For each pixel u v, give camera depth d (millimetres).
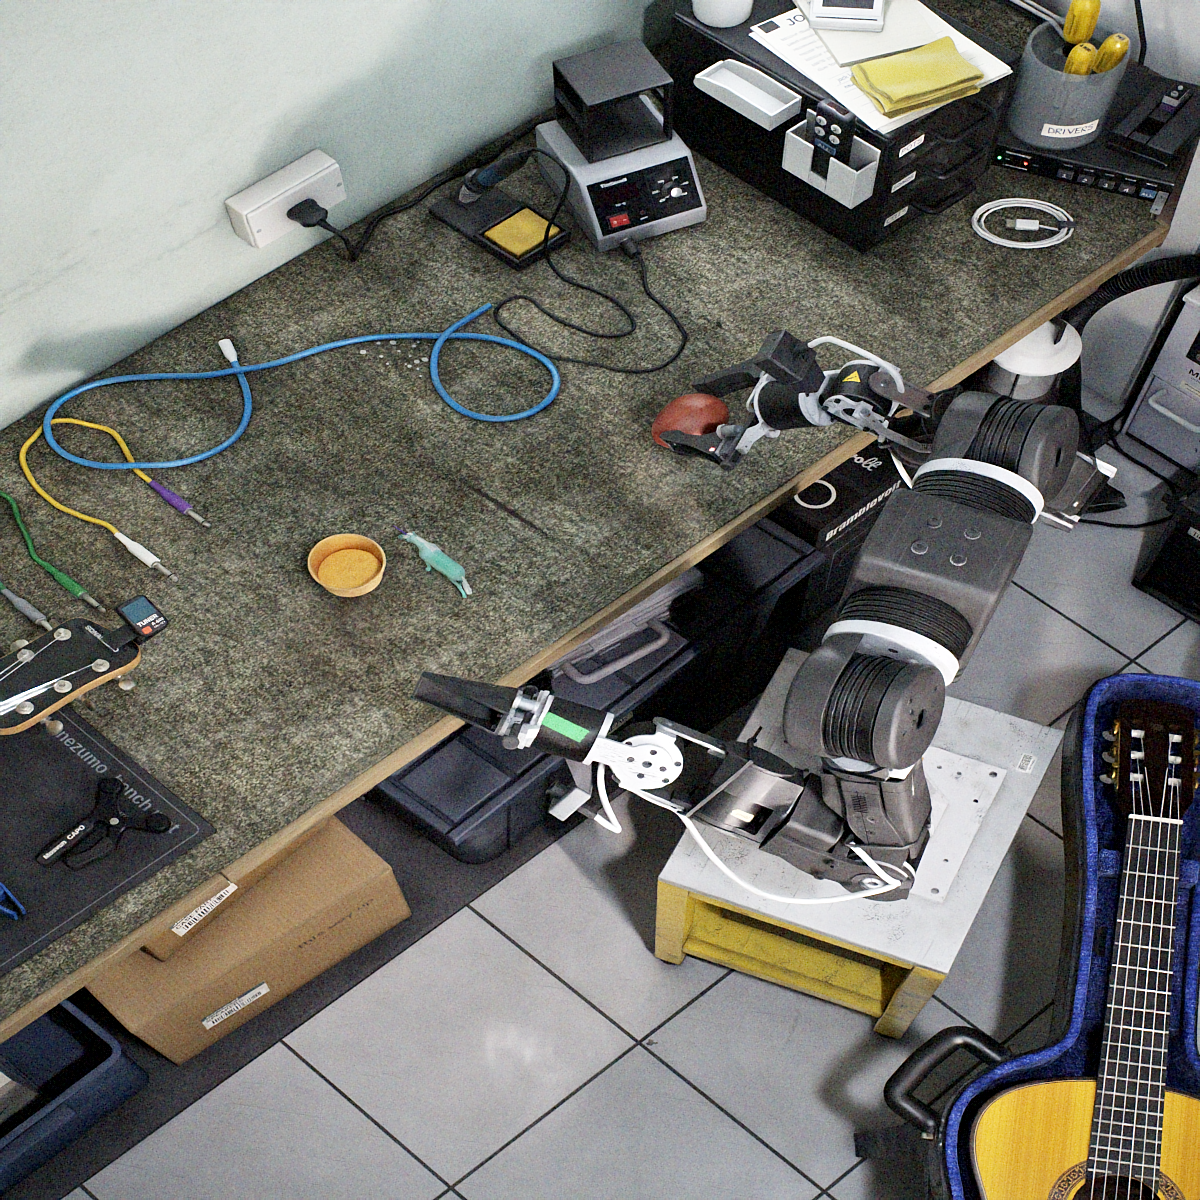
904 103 2050
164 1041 2465
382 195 2304
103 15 1781
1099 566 2959
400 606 2055
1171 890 2110
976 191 2318
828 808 1714
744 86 2145
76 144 1891
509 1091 2584
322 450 2151
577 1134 2556
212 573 2077
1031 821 2761
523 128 2373
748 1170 2531
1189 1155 1980
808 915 2217
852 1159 2537
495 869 2729
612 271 2266
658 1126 2560
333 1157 2545
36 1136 2343
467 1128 2561
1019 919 2691
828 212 2249
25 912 1886
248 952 2403
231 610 2055
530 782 2408
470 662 2023
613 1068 2597
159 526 2106
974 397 1698
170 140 1978
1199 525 2703
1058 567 2959
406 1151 2548
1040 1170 1974
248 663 2025
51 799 1950
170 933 2341
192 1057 2605
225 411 2177
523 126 2375
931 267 2264
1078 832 2177
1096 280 2268
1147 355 2958
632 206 2236
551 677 2428
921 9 2146
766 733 2327
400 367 2204
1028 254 2272
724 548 2565
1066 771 2262
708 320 2231
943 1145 2002
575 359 2202
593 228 2240
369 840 2752
